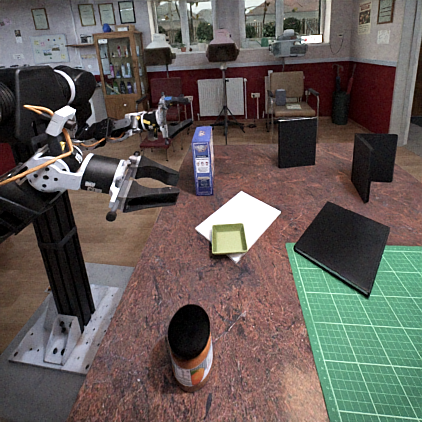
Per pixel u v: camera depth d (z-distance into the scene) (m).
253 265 0.511
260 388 0.328
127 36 3.174
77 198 1.997
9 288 1.249
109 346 0.386
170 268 0.516
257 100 3.594
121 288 0.746
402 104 2.454
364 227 0.574
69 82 0.589
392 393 0.314
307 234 0.564
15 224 0.353
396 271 0.476
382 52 2.615
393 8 2.403
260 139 2.980
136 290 0.474
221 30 2.798
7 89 0.445
